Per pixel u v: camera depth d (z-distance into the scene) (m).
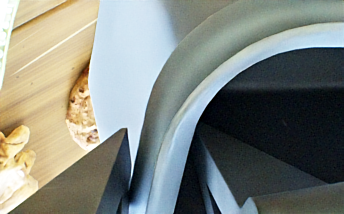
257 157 0.176
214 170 0.177
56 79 0.541
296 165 0.316
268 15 0.176
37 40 0.512
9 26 0.478
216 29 0.177
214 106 0.335
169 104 0.181
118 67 0.276
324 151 0.326
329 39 0.168
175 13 0.212
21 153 0.543
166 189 0.179
